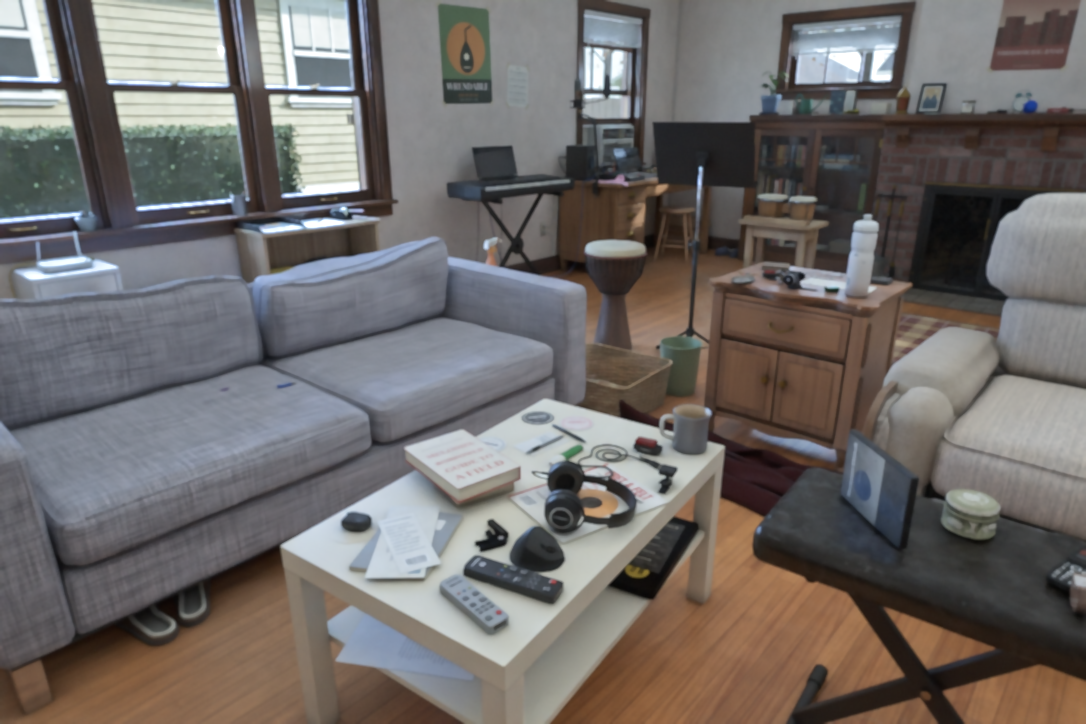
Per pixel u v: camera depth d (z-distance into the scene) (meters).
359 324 2.604
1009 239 2.087
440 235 4.900
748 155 3.229
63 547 1.500
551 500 1.354
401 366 2.373
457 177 4.900
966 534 1.190
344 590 1.252
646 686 1.589
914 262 5.158
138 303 2.051
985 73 4.796
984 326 4.265
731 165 3.299
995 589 1.061
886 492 1.181
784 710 1.524
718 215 6.685
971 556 1.148
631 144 6.214
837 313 2.357
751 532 2.175
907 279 5.245
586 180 5.498
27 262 3.144
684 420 1.671
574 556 1.309
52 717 1.511
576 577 1.249
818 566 1.164
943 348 2.052
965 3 4.773
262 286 2.391
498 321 2.843
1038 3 4.516
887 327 2.523
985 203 4.776
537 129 5.390
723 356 2.683
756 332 2.564
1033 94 4.650
